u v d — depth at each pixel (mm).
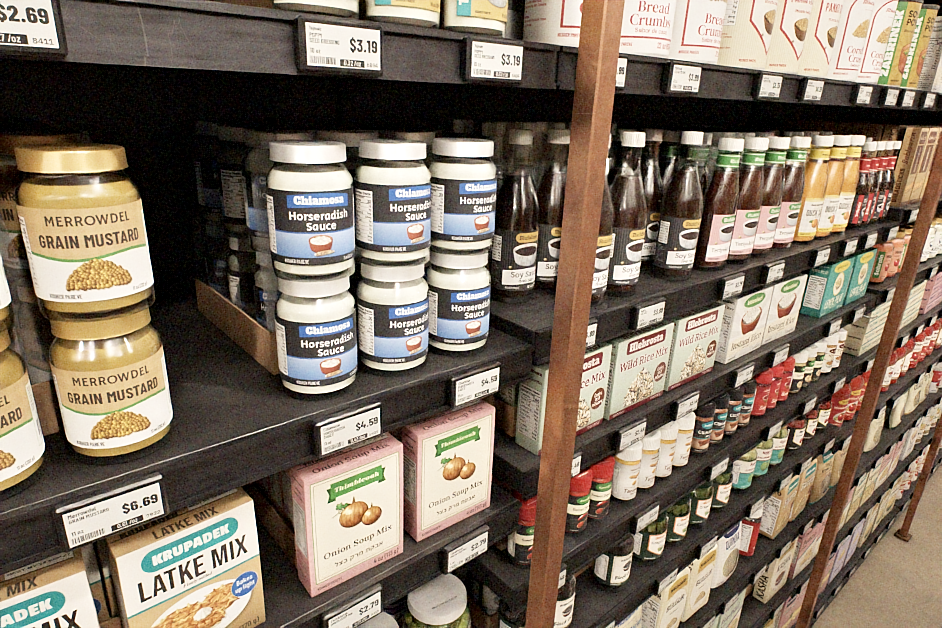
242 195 606
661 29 704
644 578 1116
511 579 836
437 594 806
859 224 1351
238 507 519
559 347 639
